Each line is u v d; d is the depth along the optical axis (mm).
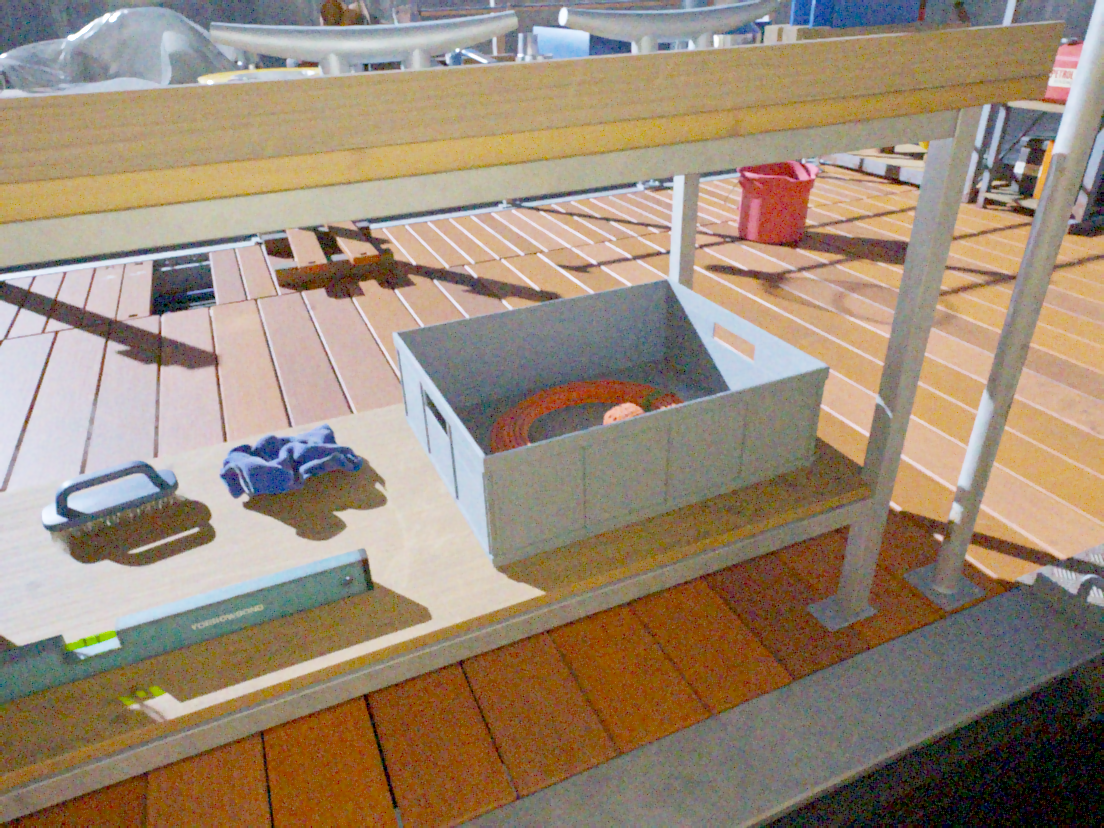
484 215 3407
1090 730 1423
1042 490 1501
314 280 2708
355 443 1242
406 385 1223
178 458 1218
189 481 1160
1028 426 1709
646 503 1029
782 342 1136
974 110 848
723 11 756
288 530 1047
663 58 630
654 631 1205
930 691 1088
